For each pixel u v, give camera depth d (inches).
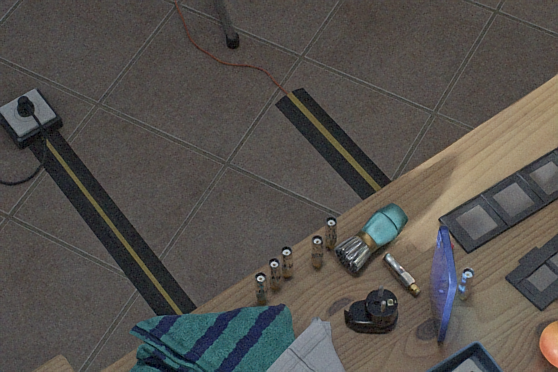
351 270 53.25
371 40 98.11
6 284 86.52
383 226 53.18
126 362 51.37
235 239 88.20
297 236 88.24
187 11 100.14
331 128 93.05
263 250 87.65
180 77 96.40
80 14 100.16
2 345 83.92
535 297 52.43
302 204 89.73
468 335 51.77
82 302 85.62
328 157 91.83
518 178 55.97
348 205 89.61
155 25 99.38
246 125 93.73
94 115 94.51
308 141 92.81
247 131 93.46
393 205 53.84
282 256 51.67
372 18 99.37
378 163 91.59
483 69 96.29
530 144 57.08
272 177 91.07
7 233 88.82
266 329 50.62
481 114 93.90
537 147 56.98
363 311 51.68
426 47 97.61
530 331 51.82
